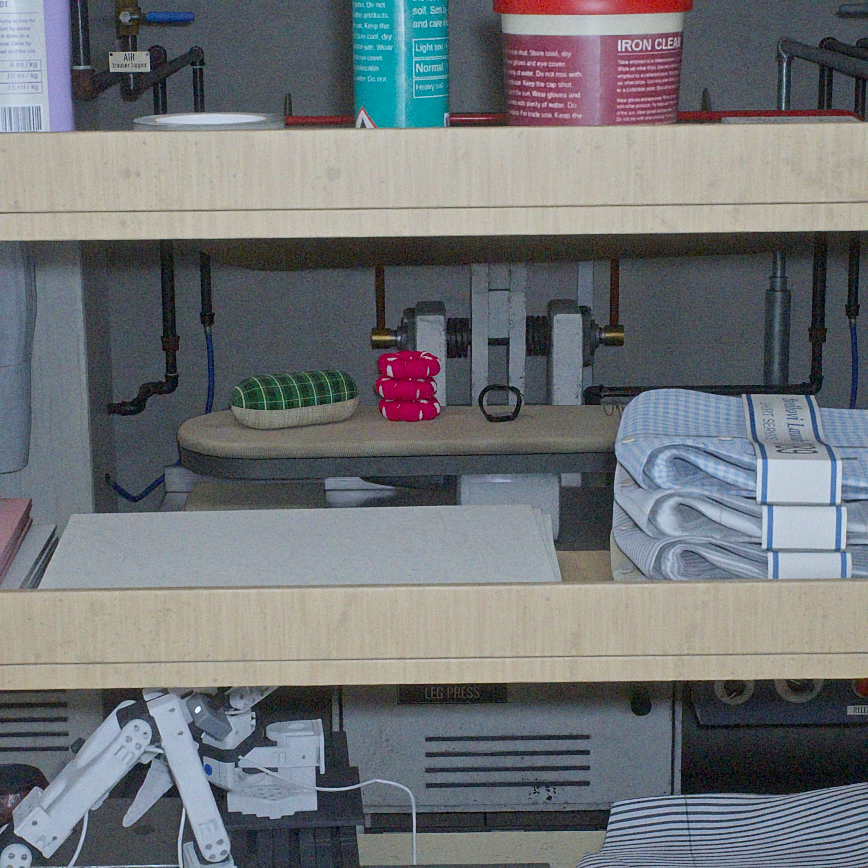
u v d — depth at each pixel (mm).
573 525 3772
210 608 1396
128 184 1332
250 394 3623
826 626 1403
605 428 3638
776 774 4717
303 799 2062
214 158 1328
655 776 3881
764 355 4431
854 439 1561
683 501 1428
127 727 1664
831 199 1338
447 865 2052
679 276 4462
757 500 1409
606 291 4468
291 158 1329
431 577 1443
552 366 4033
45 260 3888
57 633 1399
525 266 3949
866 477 1426
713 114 3595
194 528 1569
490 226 1340
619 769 3877
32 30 1401
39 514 3999
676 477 1440
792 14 4340
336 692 3853
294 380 3654
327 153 1328
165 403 4514
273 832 2036
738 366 4507
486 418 3719
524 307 4014
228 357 4493
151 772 2005
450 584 1399
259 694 2042
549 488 3624
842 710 3466
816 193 1337
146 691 1703
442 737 3857
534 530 1554
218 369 4499
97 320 4072
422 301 4137
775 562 1413
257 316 4473
